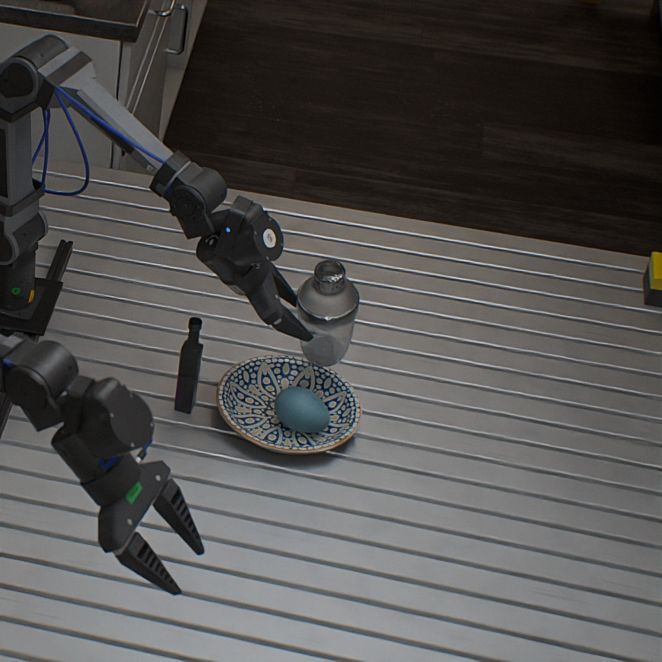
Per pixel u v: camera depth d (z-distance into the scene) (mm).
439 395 2312
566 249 2595
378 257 2560
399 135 4323
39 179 2689
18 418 2245
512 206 4088
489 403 2304
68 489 2136
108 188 2677
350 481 2171
